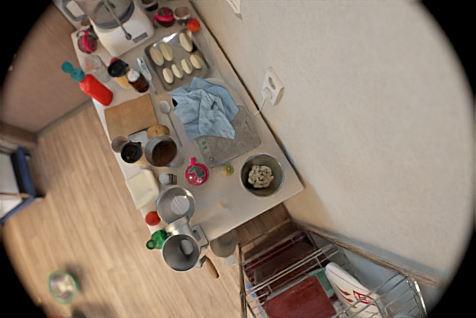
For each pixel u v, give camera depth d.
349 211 0.586
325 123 0.483
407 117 0.272
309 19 0.350
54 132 1.605
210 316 1.396
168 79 0.863
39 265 1.437
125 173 0.828
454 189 0.245
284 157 0.837
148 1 0.924
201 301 1.412
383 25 0.234
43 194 1.526
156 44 0.902
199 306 1.407
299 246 0.984
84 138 1.595
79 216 1.501
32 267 1.432
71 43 1.124
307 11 0.343
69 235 1.478
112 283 1.427
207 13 0.853
